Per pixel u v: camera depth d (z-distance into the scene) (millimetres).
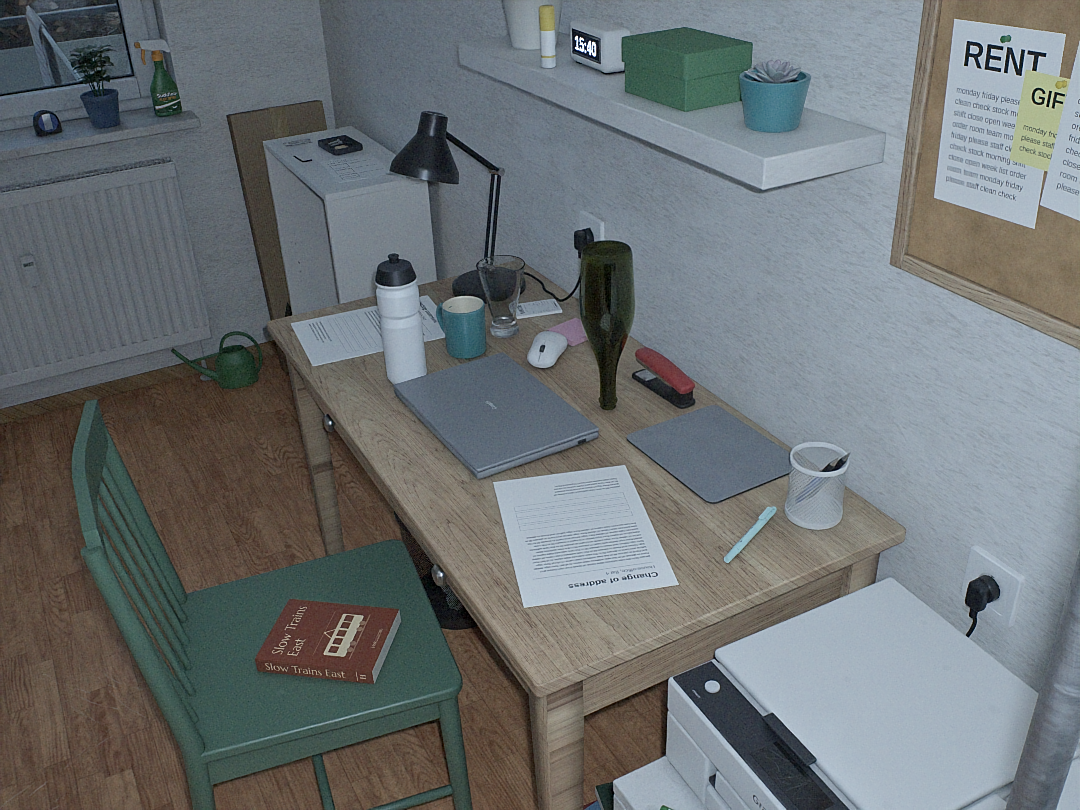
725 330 1782
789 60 1460
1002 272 1218
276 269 3443
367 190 2696
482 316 1962
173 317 3387
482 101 2398
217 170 3349
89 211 3122
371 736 1664
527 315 2132
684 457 1656
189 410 3383
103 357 3327
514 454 1648
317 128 3372
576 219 2149
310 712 1619
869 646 1288
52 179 3087
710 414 1767
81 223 3126
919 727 1173
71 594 2598
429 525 1534
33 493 2998
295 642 1716
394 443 1734
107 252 3194
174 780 2082
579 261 2188
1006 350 1261
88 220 3127
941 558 1460
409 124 2855
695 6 1613
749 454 1656
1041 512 1280
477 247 2661
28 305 3152
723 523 1510
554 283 2280
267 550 2725
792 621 1333
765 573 1409
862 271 1447
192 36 3140
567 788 1403
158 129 3100
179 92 3192
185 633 1756
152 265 3277
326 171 2819
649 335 2014
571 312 2147
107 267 3213
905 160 1293
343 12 3092
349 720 1612
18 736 2196
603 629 1327
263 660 1684
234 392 3476
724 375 1822
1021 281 1197
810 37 1411
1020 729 1163
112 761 2129
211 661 1725
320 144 3008
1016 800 504
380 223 2753
